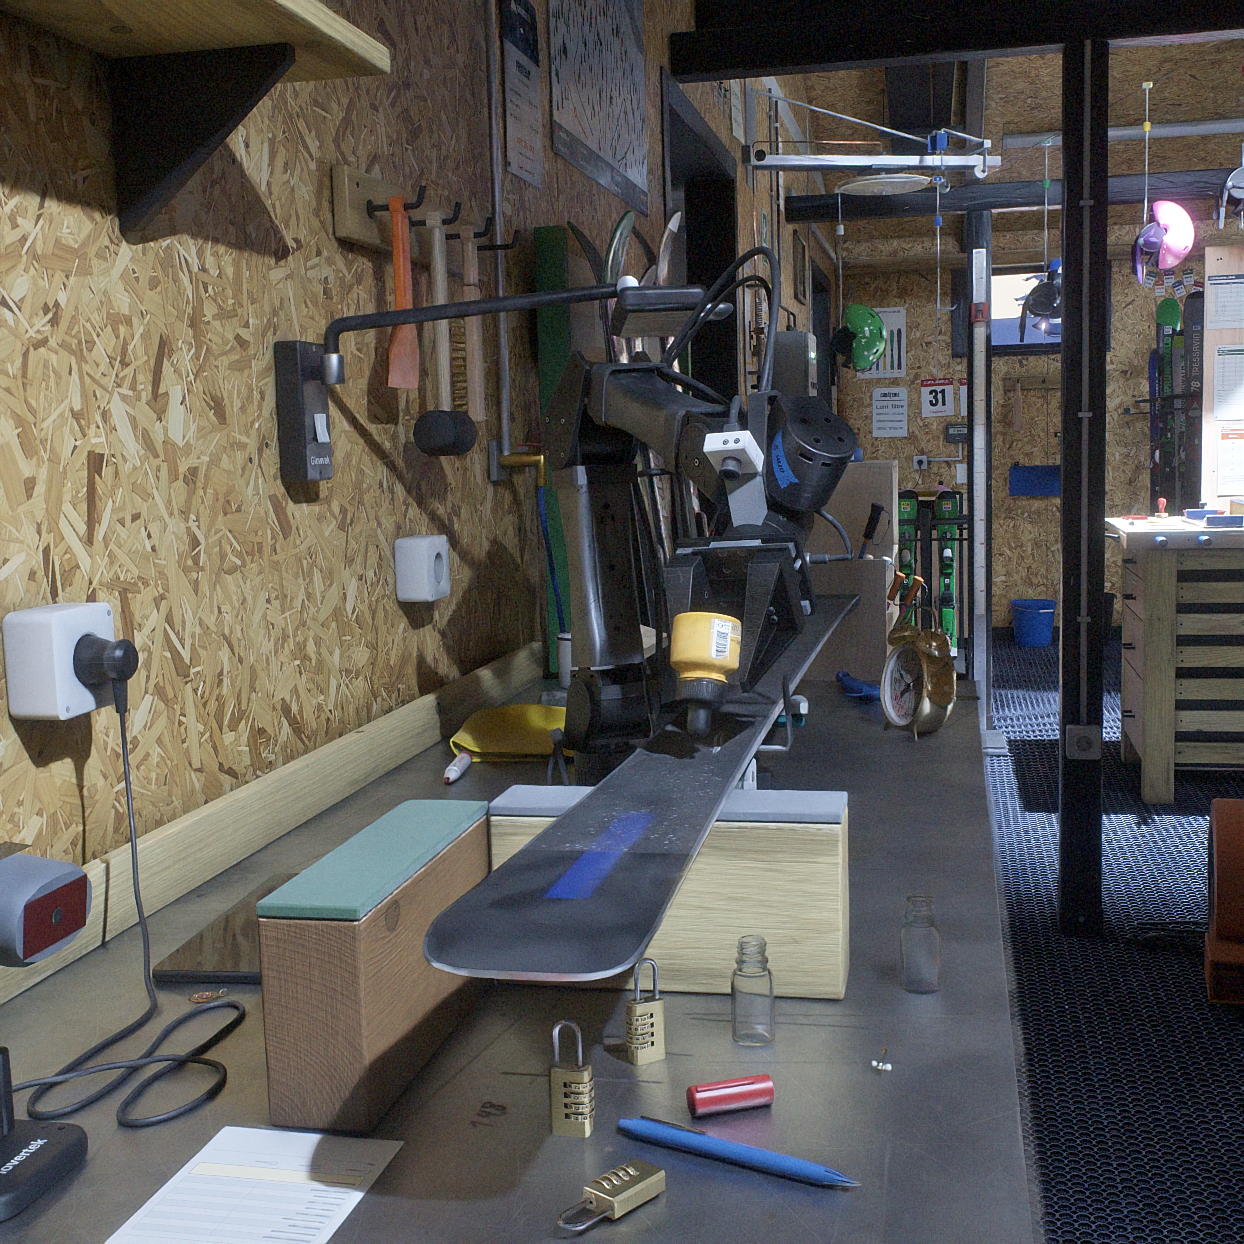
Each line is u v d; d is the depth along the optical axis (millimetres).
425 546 1865
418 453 1966
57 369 1171
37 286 1146
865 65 3716
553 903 744
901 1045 916
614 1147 794
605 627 1461
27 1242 716
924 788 1578
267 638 1529
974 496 6312
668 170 3681
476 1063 908
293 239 1594
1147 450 8904
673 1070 890
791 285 6605
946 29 3610
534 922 715
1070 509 3686
